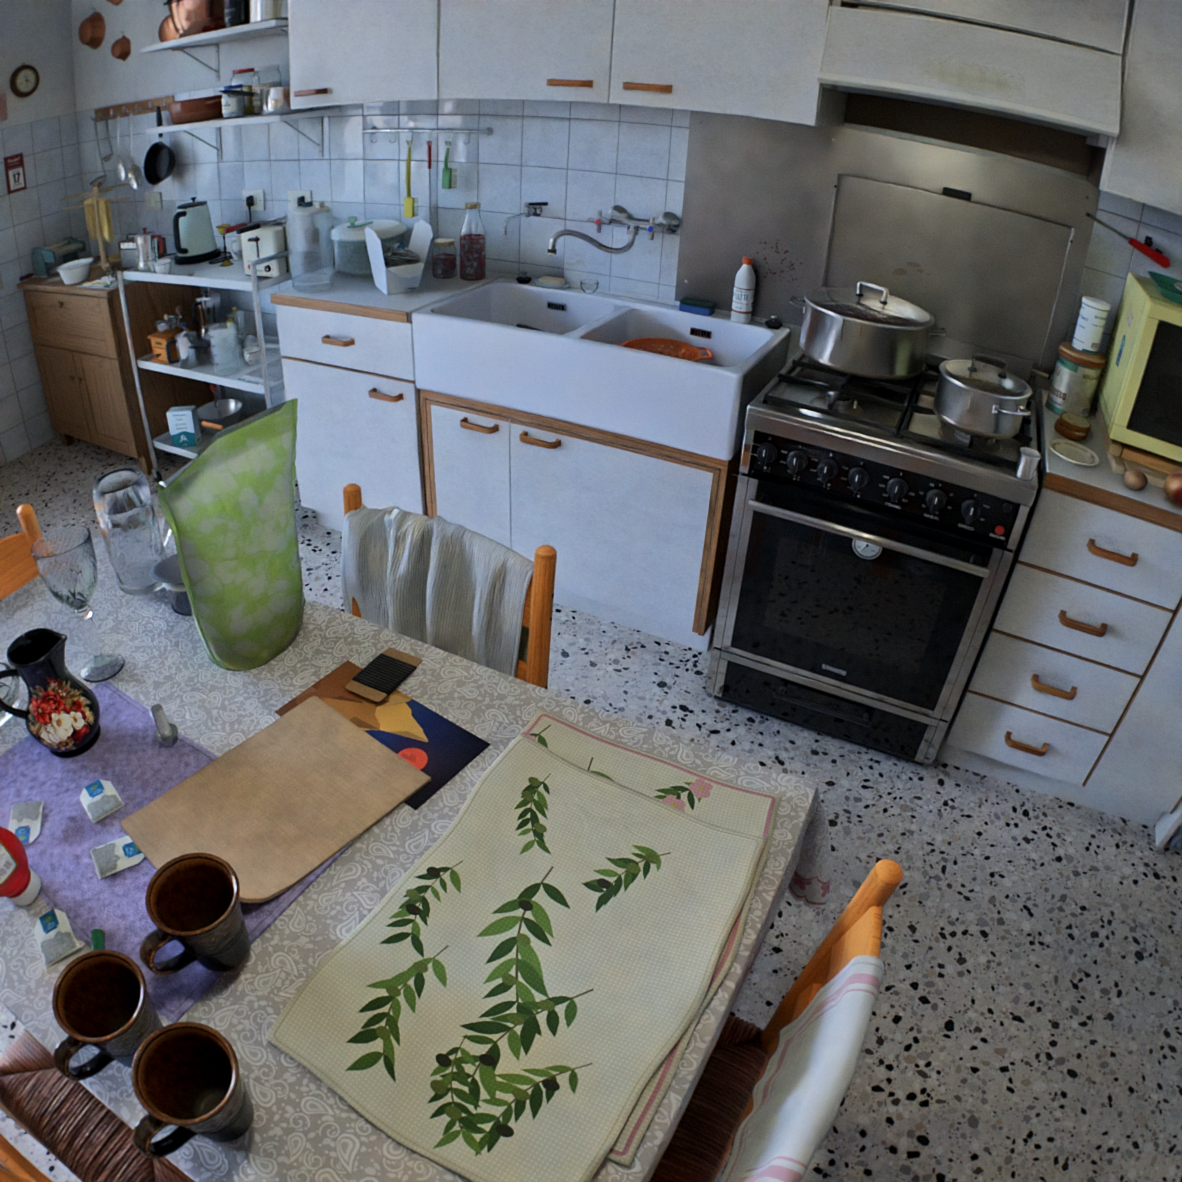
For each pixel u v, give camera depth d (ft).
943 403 5.114
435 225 7.835
